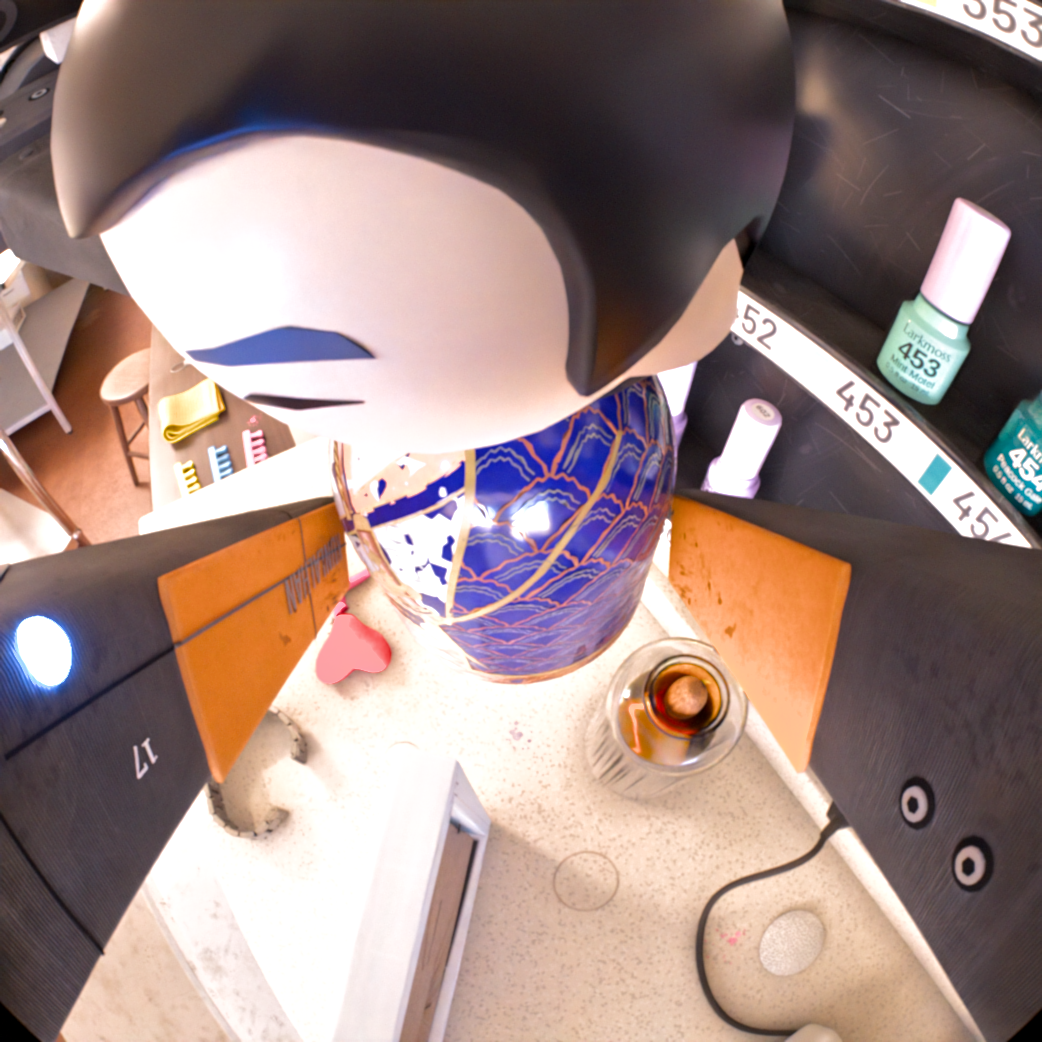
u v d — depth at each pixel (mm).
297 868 305
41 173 71
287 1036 499
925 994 196
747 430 230
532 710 398
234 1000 528
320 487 537
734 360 269
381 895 115
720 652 72
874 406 137
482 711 397
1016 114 80
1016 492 111
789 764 338
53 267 89
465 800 174
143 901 369
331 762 362
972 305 113
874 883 270
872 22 95
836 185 166
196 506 517
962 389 156
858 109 136
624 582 85
